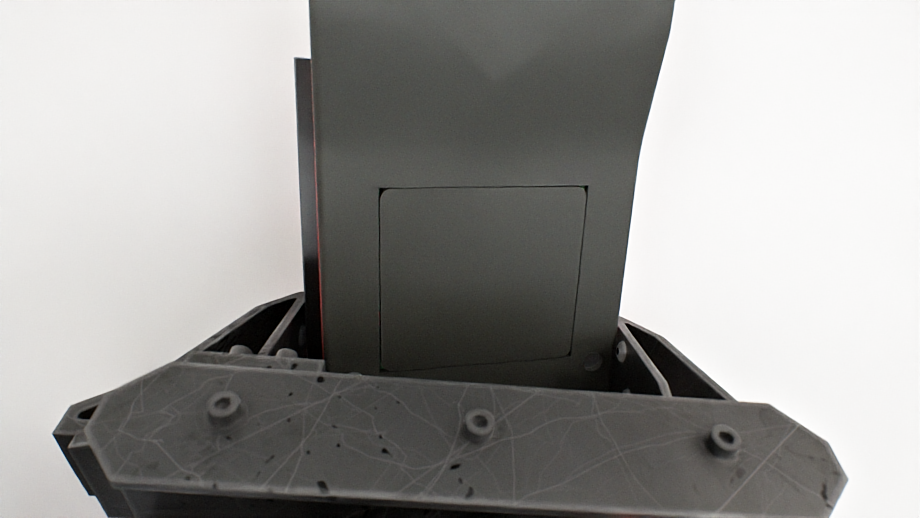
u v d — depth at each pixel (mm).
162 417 84
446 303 140
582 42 122
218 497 95
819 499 83
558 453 85
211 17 167
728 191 204
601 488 81
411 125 123
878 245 218
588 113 131
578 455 85
